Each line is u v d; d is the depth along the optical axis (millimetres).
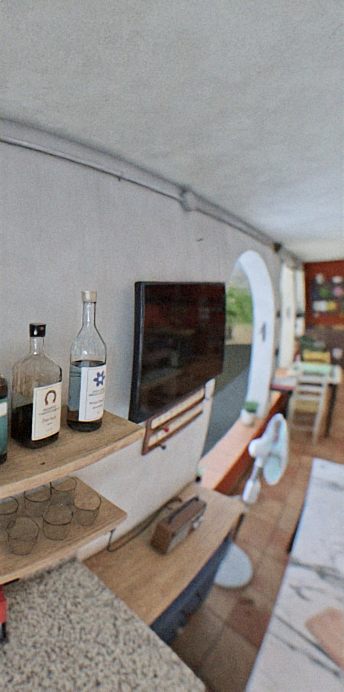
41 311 650
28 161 679
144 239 860
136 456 777
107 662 227
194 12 268
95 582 480
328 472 622
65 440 474
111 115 614
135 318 706
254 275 1910
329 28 176
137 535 720
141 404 666
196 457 1002
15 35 389
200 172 865
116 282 775
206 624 470
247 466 1564
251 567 654
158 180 949
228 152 683
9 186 647
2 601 334
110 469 717
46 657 258
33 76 499
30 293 642
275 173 735
